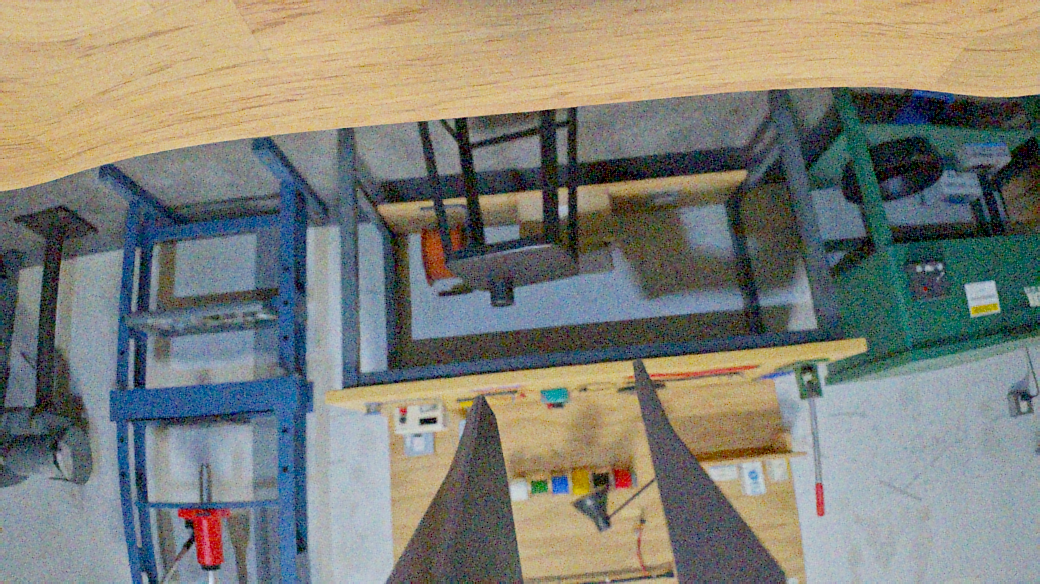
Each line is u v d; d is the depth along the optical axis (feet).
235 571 6.804
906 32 0.782
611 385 6.187
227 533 6.924
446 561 0.483
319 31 0.719
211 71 0.760
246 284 7.737
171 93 0.788
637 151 7.282
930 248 5.514
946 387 7.237
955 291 5.397
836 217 7.863
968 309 5.347
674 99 6.252
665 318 7.537
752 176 6.932
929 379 7.273
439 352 7.464
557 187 4.110
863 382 7.287
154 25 0.642
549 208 4.037
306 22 0.700
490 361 5.474
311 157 6.684
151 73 0.733
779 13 0.758
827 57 0.859
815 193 7.957
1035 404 7.112
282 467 5.992
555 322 7.544
